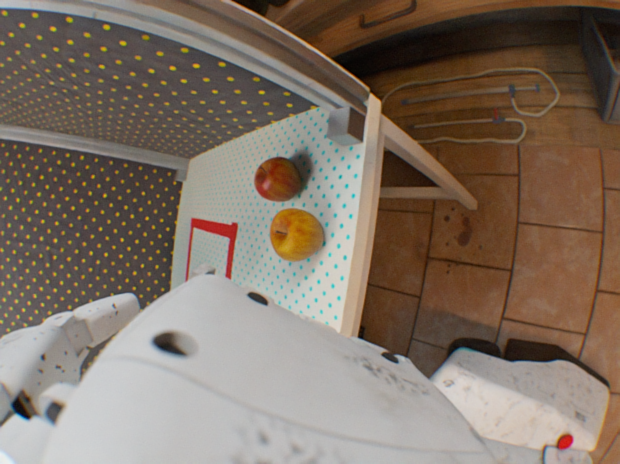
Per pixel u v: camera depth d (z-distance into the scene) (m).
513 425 0.365
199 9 0.175
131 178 0.779
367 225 0.351
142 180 0.808
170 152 0.799
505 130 0.659
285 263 0.426
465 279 0.854
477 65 0.717
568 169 0.589
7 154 0.433
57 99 0.337
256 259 0.488
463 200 0.731
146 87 0.353
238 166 0.587
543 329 0.609
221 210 0.624
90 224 0.691
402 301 1.030
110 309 0.074
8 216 0.464
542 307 0.628
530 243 0.690
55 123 0.467
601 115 0.382
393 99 0.987
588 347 0.466
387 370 0.055
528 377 0.434
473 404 0.453
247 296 0.062
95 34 0.190
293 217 0.334
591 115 0.426
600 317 0.455
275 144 0.487
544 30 0.492
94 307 0.069
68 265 0.638
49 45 0.173
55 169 0.580
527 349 0.558
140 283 0.828
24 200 0.507
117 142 0.685
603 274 0.471
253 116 0.476
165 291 0.896
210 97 0.401
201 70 0.313
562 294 0.580
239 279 0.527
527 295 0.675
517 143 0.635
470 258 0.850
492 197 0.805
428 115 0.870
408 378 0.055
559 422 0.285
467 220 0.872
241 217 0.546
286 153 0.458
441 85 0.829
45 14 0.116
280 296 0.427
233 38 0.197
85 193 0.669
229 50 0.221
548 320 0.602
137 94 0.375
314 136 0.409
